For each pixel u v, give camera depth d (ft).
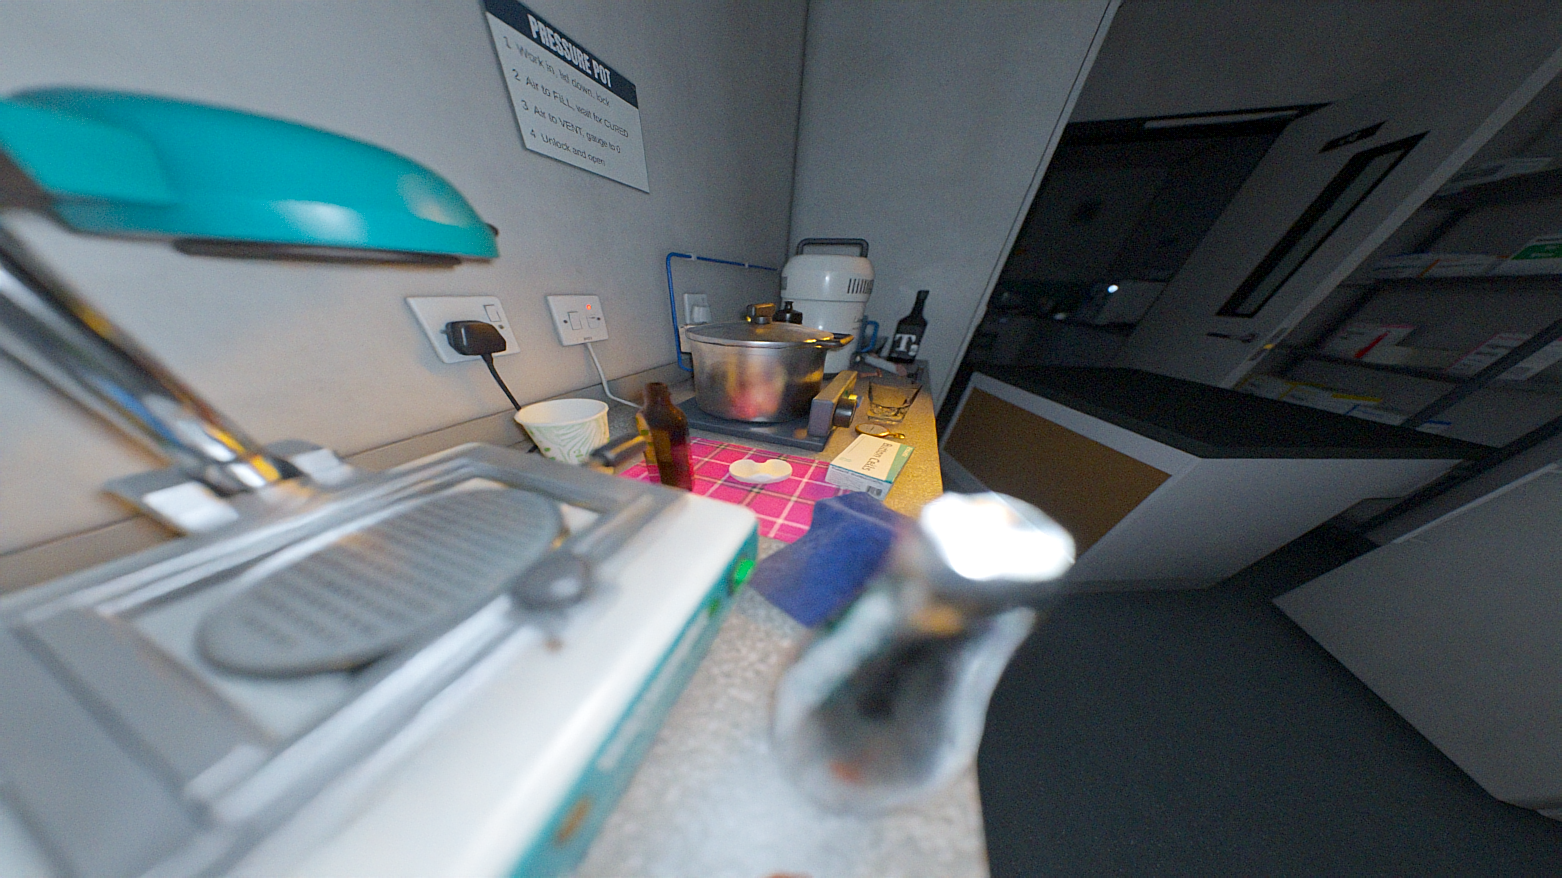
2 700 0.283
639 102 1.606
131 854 0.213
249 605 0.386
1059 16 2.342
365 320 1.006
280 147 0.489
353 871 0.265
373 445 1.103
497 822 0.293
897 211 3.249
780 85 2.661
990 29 2.467
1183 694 2.877
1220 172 9.112
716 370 1.547
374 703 0.284
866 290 2.425
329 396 0.985
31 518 0.673
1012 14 2.400
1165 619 3.552
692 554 0.587
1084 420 3.407
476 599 0.406
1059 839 2.077
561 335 1.569
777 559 0.878
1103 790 2.293
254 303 0.829
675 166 1.924
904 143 2.961
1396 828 2.183
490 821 0.293
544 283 1.449
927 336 3.806
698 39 1.812
